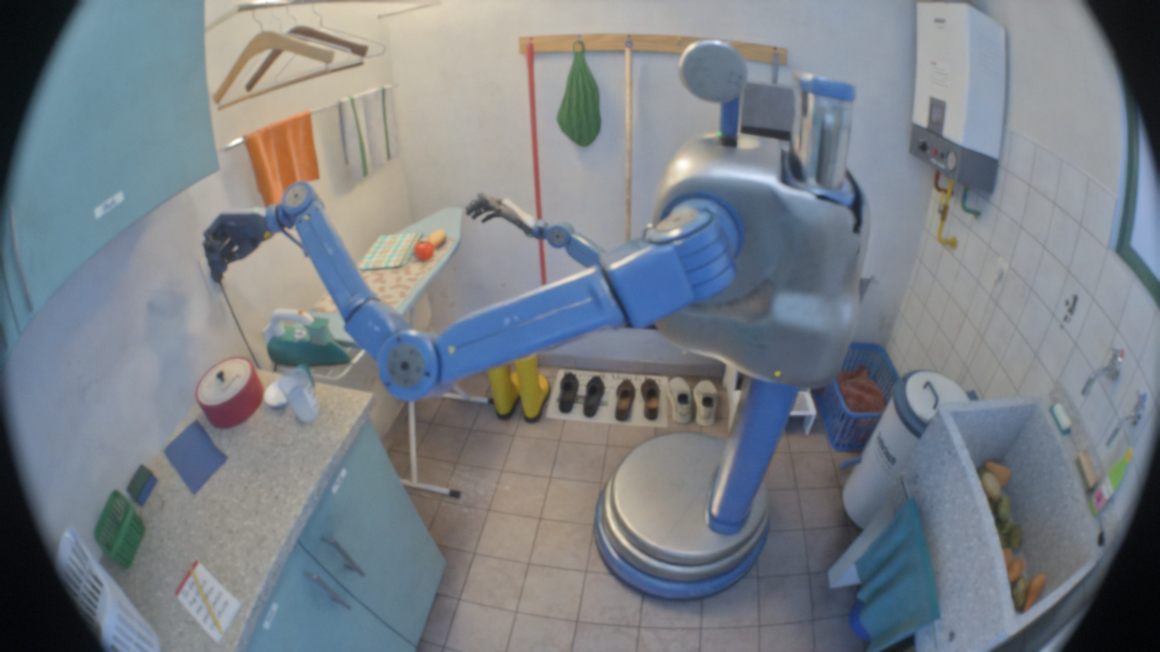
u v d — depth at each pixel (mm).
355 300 717
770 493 1606
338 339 1098
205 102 544
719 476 1178
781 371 789
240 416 779
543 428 1971
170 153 490
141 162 424
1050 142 678
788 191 669
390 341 684
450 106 1696
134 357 617
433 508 1596
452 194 1912
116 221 390
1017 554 587
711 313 826
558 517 1580
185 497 583
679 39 1423
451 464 1791
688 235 633
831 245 669
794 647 1032
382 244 1551
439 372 680
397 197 1854
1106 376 425
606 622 1209
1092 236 532
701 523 1241
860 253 674
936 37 993
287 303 1220
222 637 364
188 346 808
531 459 1822
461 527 1530
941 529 650
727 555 1173
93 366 476
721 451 1478
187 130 518
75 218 289
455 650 1099
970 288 1257
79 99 222
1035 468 656
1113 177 379
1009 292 1001
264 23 861
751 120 1521
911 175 1516
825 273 696
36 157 151
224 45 741
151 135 431
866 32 1250
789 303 737
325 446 760
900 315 1847
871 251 1740
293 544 588
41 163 170
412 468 1662
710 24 1385
